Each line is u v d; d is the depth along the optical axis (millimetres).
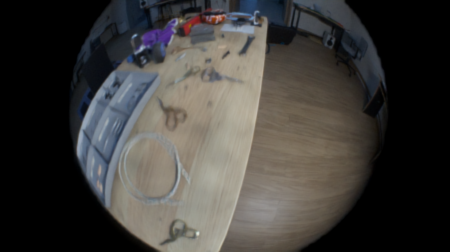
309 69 1614
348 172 775
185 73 373
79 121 1069
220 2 2542
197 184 208
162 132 266
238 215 710
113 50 2393
